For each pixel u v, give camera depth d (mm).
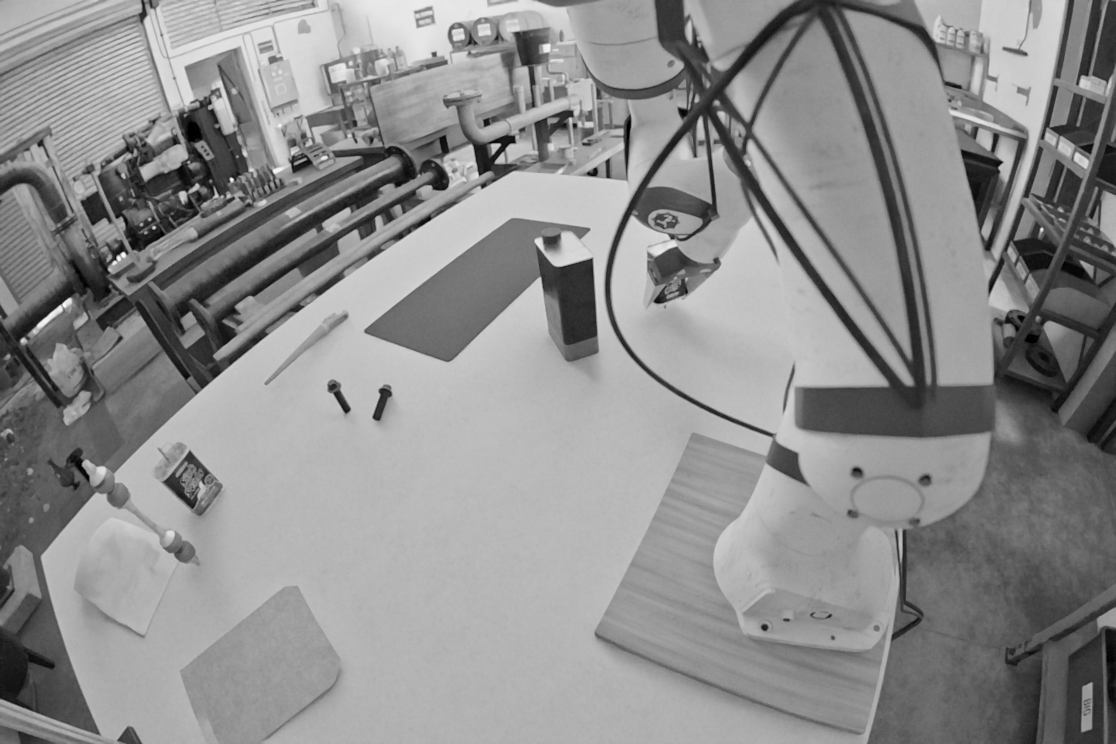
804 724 347
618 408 698
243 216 1517
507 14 4384
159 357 2442
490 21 4530
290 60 5613
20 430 1998
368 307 1000
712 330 815
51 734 209
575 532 552
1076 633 755
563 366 782
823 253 187
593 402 713
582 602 483
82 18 2560
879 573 369
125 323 2453
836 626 396
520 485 612
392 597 501
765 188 214
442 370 806
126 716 344
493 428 693
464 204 1414
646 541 518
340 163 1863
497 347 838
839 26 128
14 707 182
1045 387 1380
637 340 814
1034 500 1142
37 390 2362
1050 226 1167
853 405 173
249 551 553
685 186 521
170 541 478
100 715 333
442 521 579
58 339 3108
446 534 564
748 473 570
